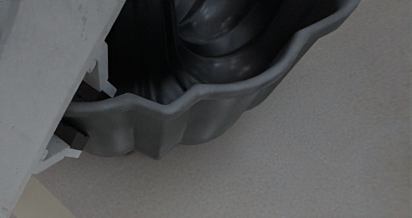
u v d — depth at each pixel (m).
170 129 0.148
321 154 0.221
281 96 0.240
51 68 0.083
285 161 0.220
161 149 0.169
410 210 0.204
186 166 0.220
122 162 0.223
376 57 0.248
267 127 0.230
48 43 0.076
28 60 0.074
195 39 0.252
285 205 0.208
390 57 0.247
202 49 0.248
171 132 0.154
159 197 0.212
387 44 0.251
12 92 0.076
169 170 0.219
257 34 0.234
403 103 0.233
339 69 0.247
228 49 0.248
